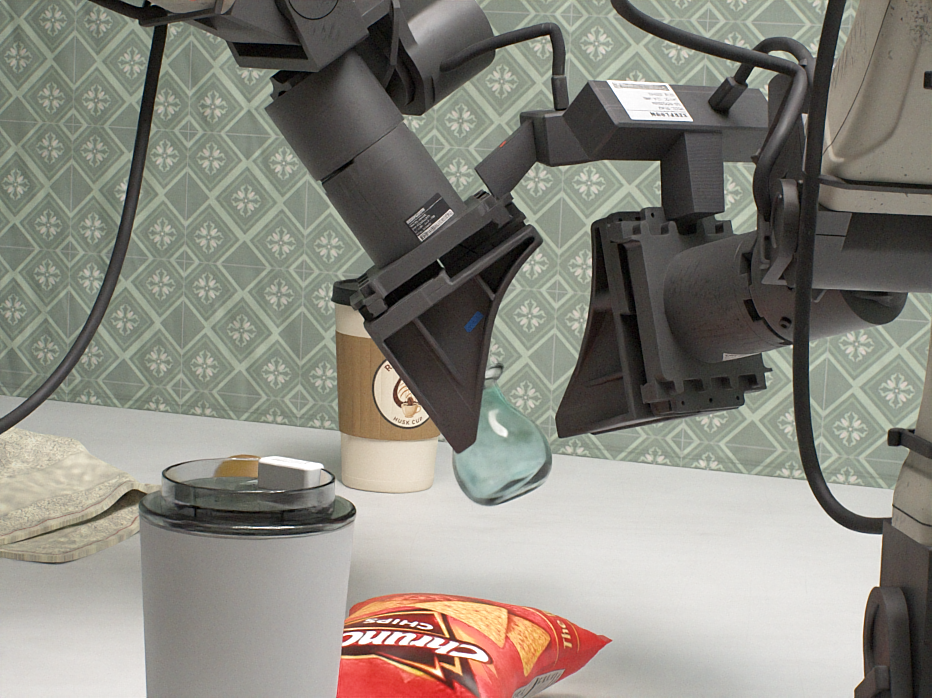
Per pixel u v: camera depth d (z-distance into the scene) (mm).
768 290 982
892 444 721
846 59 862
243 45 1123
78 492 1389
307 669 822
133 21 1813
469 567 1334
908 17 796
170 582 813
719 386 1054
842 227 878
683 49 1667
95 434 1724
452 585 1286
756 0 1645
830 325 974
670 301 1026
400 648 945
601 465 1695
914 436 708
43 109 1849
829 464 1666
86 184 1844
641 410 1041
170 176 1818
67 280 1860
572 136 1070
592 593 1283
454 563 1343
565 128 1069
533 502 1540
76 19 1829
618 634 1193
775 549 1425
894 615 694
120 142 1829
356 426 1544
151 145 1820
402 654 942
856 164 852
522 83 1711
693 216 1049
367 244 1118
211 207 1809
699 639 1191
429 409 1114
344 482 1567
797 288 865
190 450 1676
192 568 806
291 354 1800
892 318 977
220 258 1811
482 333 1113
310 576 814
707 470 1695
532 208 1720
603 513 1514
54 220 1857
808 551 1424
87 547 1320
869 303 967
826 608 1273
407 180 1102
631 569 1349
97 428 1752
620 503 1551
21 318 1878
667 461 1707
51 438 1443
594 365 1082
